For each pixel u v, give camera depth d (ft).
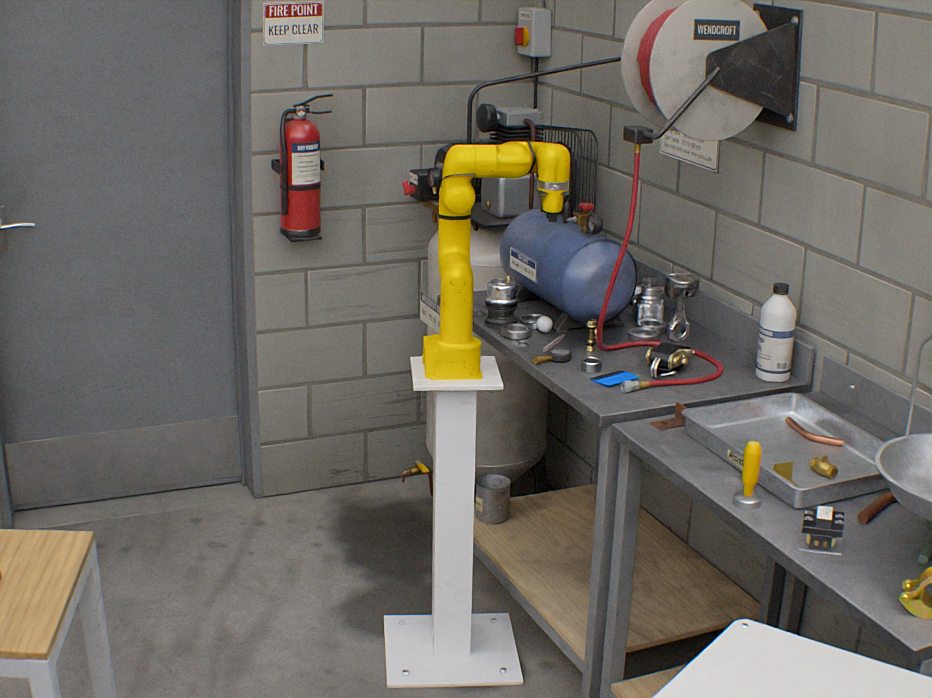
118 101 12.692
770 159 10.057
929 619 6.368
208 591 12.218
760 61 9.409
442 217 10.338
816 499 7.691
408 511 14.063
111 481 13.987
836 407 9.343
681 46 9.141
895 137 8.585
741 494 7.738
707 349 10.572
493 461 13.252
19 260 12.794
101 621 7.577
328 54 12.959
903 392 8.843
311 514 13.924
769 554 7.284
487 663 11.087
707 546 11.638
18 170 12.490
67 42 12.269
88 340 13.380
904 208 8.604
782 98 9.595
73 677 10.608
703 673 5.973
